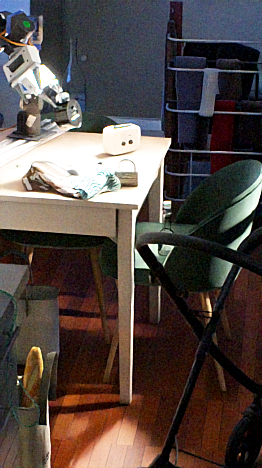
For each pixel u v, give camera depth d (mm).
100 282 4622
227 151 5691
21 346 4460
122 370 4181
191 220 4565
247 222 4172
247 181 4373
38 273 5291
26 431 3382
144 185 4098
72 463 3876
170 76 5667
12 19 3677
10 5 5941
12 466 3179
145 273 4187
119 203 3938
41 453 3448
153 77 6860
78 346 4647
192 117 5667
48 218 4011
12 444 3164
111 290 5135
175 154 6117
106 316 4650
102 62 6865
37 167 4039
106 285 5183
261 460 3906
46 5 6341
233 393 4319
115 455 3925
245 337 4737
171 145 5791
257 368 4498
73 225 4005
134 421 4129
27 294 4386
